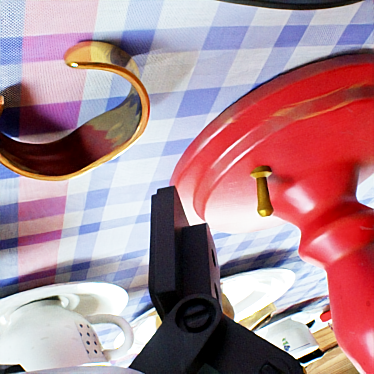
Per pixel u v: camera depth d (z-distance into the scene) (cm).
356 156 28.8
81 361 34.1
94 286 35.9
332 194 28.2
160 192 14.7
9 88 19.5
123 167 27.2
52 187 26.4
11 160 21.0
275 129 25.3
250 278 48.9
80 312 41.6
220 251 43.8
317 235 27.4
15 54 18.2
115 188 28.7
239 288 53.8
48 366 33.1
